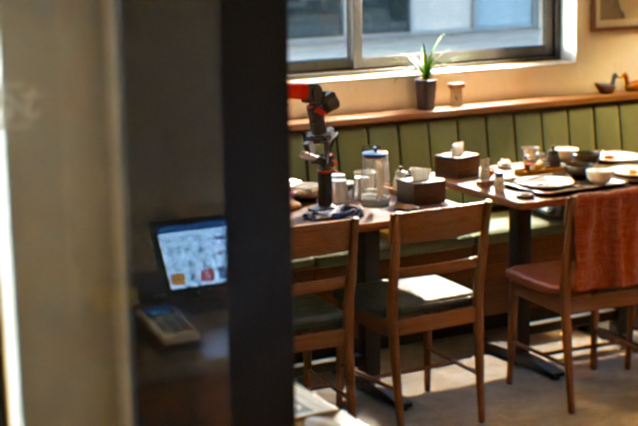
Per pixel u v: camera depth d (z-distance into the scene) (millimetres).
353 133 6223
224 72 1715
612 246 5197
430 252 6063
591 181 5628
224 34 1707
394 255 4939
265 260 1781
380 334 6095
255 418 1811
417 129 6364
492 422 5220
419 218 4941
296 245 4749
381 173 5205
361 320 5179
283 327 1808
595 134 6813
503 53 6806
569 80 6840
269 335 1800
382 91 6384
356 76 6397
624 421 5197
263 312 1791
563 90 6833
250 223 1763
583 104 6804
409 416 5300
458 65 6685
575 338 6197
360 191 5451
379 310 5045
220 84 1715
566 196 5447
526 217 5753
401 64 6563
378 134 6279
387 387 5093
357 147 6230
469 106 6495
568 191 5477
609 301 5320
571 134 6741
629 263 5239
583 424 5178
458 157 5817
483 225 5090
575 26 6813
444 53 6657
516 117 6599
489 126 6533
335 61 6445
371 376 5188
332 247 4819
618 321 6066
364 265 5449
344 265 5903
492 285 6259
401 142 6331
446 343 6166
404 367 5859
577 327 6356
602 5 6848
